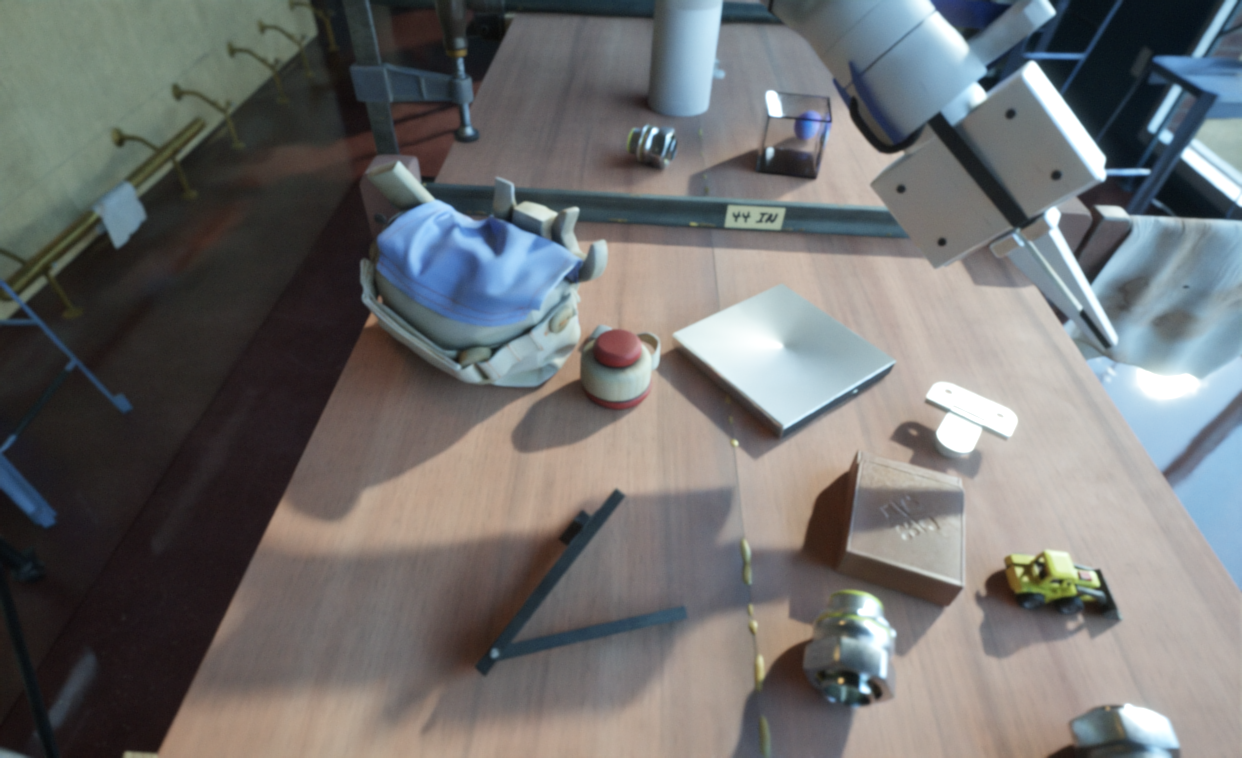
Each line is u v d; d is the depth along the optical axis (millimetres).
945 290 701
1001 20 425
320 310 2338
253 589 443
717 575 459
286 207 2816
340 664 410
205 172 3009
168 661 1467
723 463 529
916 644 428
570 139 930
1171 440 2006
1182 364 857
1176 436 2018
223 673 404
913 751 383
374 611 435
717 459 532
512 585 450
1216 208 2727
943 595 437
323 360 2159
